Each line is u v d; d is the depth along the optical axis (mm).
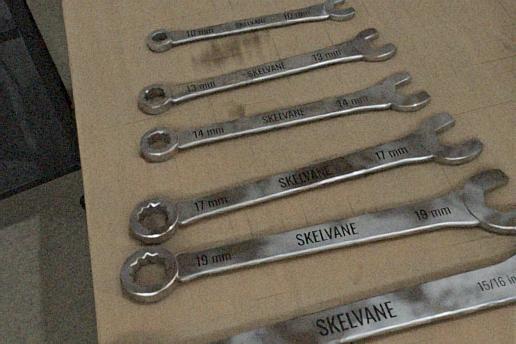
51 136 1385
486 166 446
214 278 413
